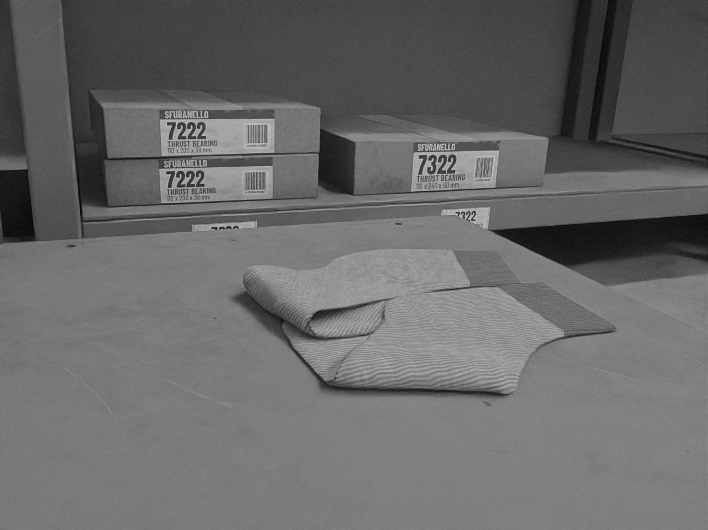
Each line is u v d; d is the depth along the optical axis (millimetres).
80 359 318
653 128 1423
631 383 317
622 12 1248
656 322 390
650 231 1195
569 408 292
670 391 311
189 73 1039
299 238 526
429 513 223
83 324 356
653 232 1189
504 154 782
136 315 370
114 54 991
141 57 1006
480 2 1186
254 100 733
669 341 365
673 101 1421
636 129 1407
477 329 362
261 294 375
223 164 661
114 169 626
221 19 1033
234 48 1053
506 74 1250
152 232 627
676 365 337
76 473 236
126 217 614
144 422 268
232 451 252
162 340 341
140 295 398
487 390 297
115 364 314
